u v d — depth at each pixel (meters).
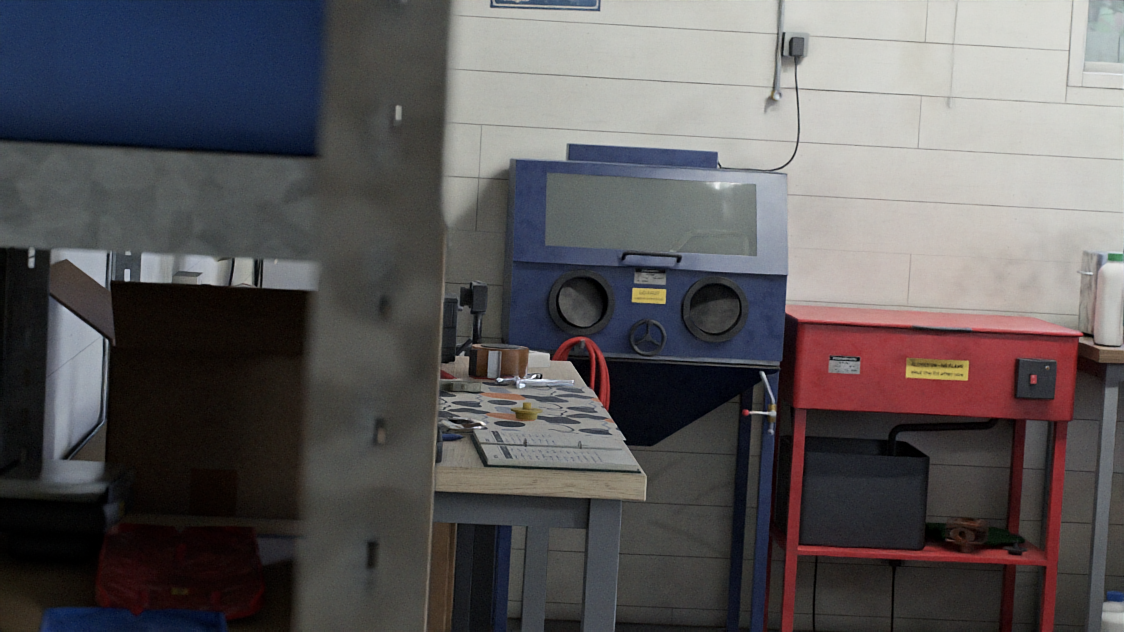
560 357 6.328
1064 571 7.059
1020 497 6.952
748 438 6.892
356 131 0.708
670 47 6.871
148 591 2.136
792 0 6.881
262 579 2.149
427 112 0.709
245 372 2.627
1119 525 7.057
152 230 1.613
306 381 2.632
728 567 7.000
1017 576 7.052
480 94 6.851
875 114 6.920
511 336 6.384
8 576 2.256
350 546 0.718
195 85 1.645
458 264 6.886
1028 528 7.042
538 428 3.962
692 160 6.736
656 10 6.861
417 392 0.715
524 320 6.383
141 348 2.619
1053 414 6.484
